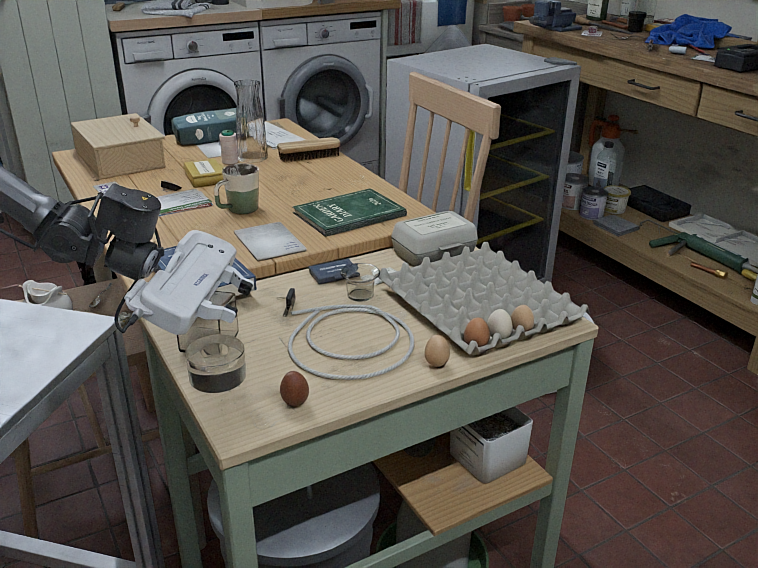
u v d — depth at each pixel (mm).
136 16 3004
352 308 1355
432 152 2522
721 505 1931
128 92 3081
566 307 1345
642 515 1897
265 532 1328
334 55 3479
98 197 1027
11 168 3538
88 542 1800
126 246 1016
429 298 1372
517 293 1385
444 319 1280
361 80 3546
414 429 1213
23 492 1730
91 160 1893
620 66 2615
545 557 1586
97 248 1018
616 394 2337
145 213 994
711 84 2301
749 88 2192
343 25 3427
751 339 2626
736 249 2737
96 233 995
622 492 1967
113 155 1862
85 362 1194
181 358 1224
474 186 2022
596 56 2727
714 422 2223
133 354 1707
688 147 3045
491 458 1430
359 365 1213
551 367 1328
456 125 2391
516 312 1264
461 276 1447
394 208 1690
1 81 2877
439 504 1416
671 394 2341
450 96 2066
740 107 2253
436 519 1383
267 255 1496
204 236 1112
